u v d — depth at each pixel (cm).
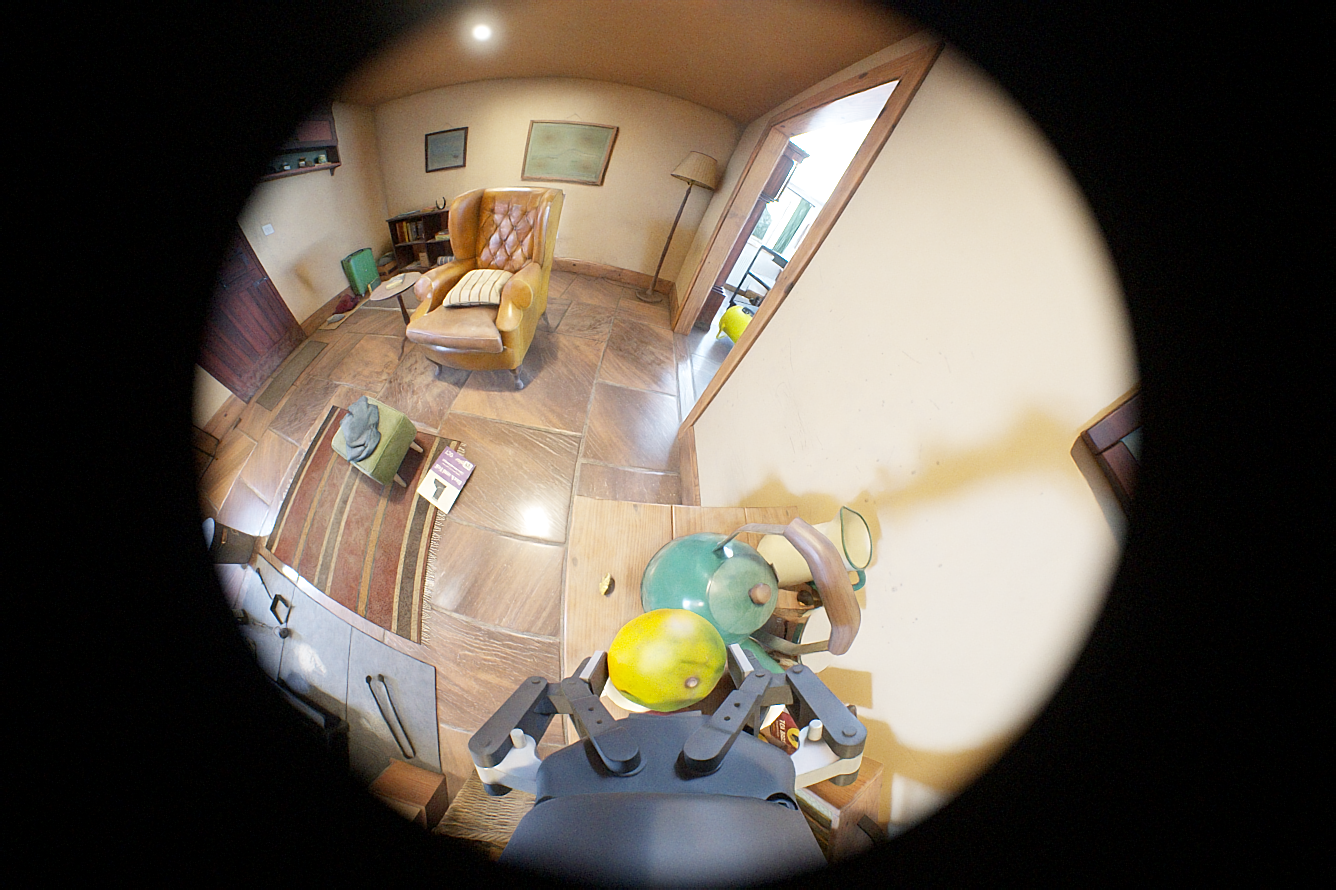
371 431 45.1
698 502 103.1
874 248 32.1
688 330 211.1
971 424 16.0
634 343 183.0
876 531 29.7
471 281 81.6
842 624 9.5
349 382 66.4
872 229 31.1
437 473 75.7
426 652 31.7
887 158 18.0
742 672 7.1
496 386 118.5
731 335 214.6
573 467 110.3
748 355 86.2
